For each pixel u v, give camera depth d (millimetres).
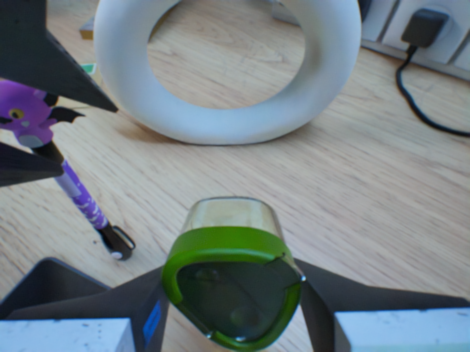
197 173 295
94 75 409
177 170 298
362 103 360
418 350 67
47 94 110
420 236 245
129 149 318
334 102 362
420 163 297
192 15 534
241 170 296
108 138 330
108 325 78
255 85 389
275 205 268
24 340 75
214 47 456
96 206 178
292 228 253
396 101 361
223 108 360
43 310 90
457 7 337
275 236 124
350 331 71
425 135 322
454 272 225
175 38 478
